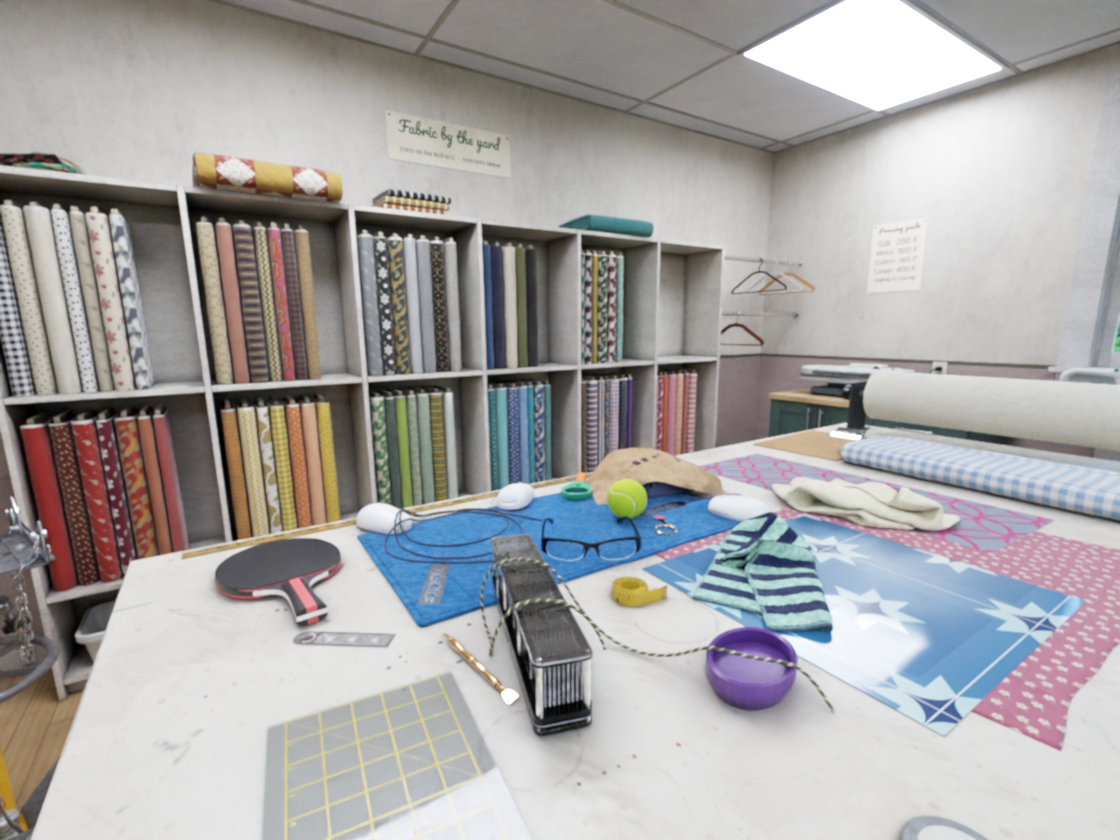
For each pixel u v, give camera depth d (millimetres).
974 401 1317
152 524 1884
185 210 1750
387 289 2177
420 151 2426
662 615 597
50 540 1719
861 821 347
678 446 3266
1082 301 2482
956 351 2942
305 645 548
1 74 1692
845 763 393
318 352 2085
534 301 2562
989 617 584
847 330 3435
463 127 2516
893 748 407
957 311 2917
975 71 2536
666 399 3159
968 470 1026
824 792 369
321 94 2181
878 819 349
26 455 1666
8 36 1687
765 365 3978
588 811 357
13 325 1601
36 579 1690
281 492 2088
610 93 2747
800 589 623
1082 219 2452
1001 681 481
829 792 369
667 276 3342
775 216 3773
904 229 3088
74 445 1748
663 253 3295
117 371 1743
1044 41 2288
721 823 347
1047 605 608
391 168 2373
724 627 572
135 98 1873
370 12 2029
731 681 443
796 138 3445
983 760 395
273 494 2064
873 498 865
